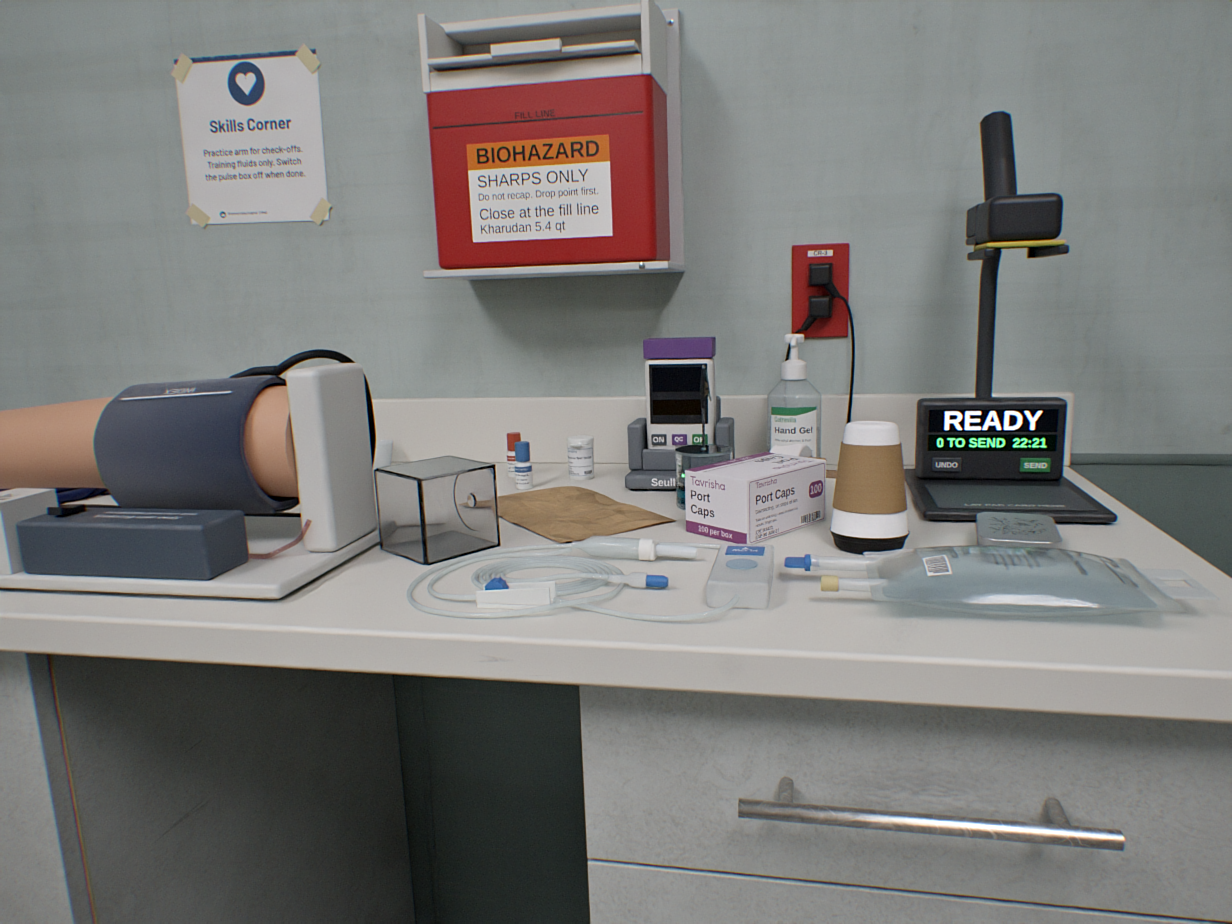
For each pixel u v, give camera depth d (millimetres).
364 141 1163
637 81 954
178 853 868
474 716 1303
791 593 640
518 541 803
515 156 996
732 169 1077
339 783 1165
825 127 1047
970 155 1022
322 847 1125
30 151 1264
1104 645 530
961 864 577
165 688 849
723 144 1074
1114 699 503
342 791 1172
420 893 1386
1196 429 1032
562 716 1273
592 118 971
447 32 1039
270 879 1017
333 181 1182
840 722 574
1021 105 1001
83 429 752
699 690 553
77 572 683
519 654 573
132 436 720
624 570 707
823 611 602
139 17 1191
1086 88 985
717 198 1088
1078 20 973
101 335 1301
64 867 737
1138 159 989
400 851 1340
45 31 1223
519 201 1005
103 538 671
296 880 1068
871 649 535
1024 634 551
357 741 1210
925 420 936
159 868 843
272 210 1207
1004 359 1058
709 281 1110
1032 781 556
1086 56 979
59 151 1255
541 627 589
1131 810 547
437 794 1343
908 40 1011
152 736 832
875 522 717
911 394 1075
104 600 674
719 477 773
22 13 1224
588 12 1002
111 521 676
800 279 1082
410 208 1168
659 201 1007
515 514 890
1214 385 1019
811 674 536
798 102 1047
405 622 607
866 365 1092
